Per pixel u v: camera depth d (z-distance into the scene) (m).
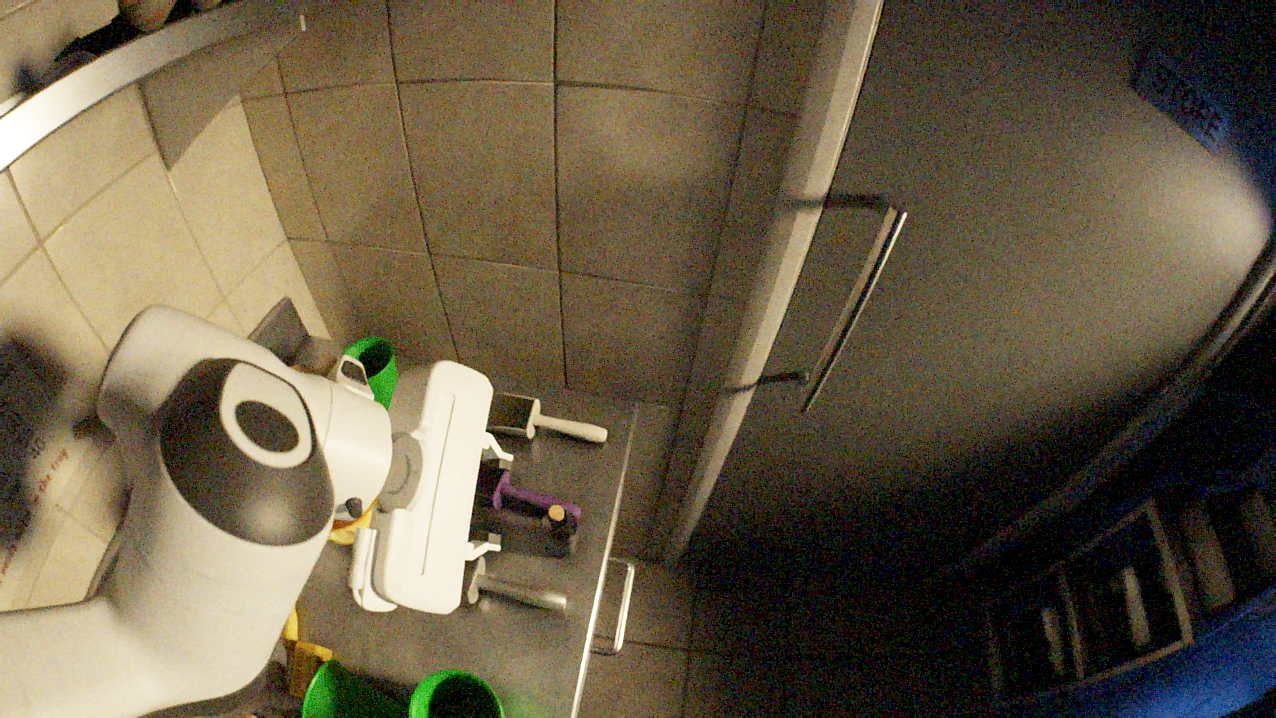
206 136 0.407
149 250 0.358
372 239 0.610
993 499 0.887
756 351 0.642
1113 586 0.730
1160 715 0.710
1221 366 0.457
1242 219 0.300
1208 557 0.413
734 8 0.356
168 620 0.097
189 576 0.101
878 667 1.116
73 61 0.160
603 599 1.253
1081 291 0.480
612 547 1.319
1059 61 0.302
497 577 0.475
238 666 0.122
